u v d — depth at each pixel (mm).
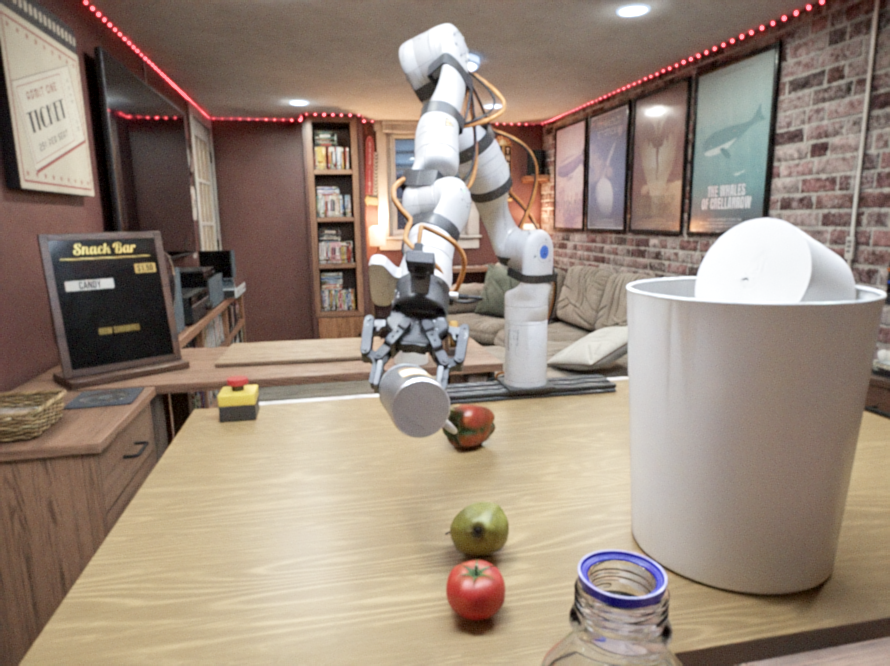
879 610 591
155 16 2668
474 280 6002
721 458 594
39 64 1941
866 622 577
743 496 593
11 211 1792
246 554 708
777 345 552
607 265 4685
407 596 624
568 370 3101
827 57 2584
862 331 560
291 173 5471
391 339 766
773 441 573
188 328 2710
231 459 992
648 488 669
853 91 2476
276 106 4780
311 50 3233
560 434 1085
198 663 533
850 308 546
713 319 569
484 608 564
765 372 560
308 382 1858
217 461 985
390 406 642
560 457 981
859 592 620
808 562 609
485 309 5028
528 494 851
